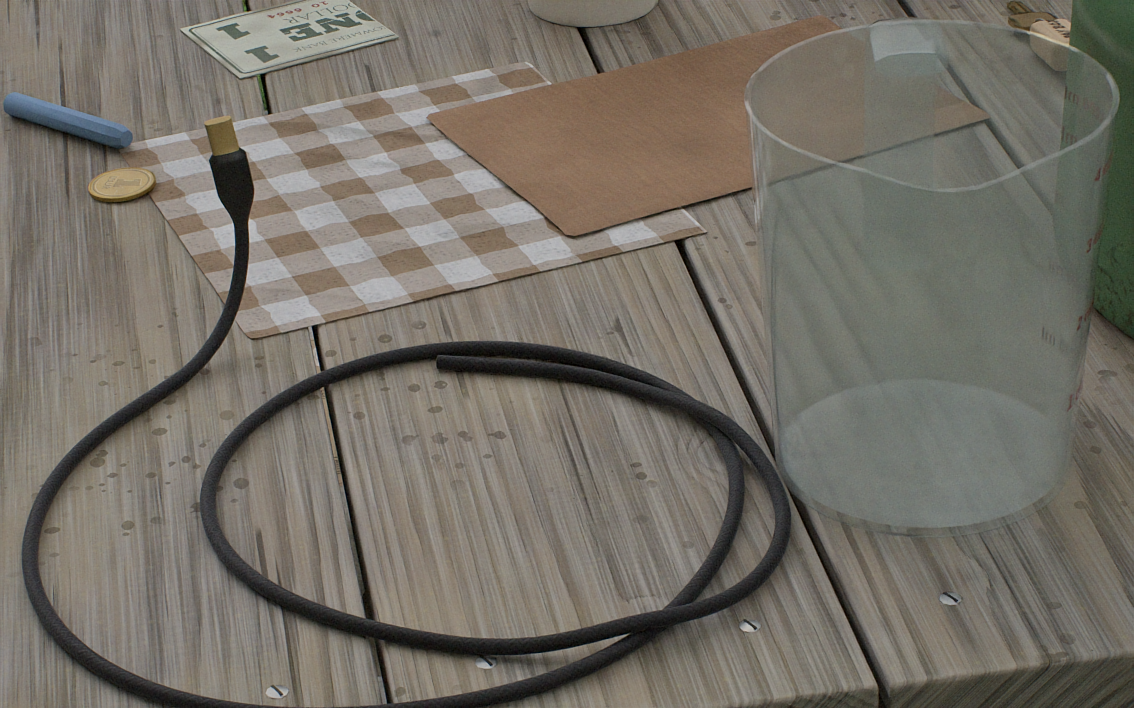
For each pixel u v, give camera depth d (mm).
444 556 922
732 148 1172
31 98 1223
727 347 1043
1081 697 866
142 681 861
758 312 1054
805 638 874
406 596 903
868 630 877
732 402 998
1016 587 893
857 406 899
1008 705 863
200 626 894
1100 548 910
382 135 1196
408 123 1207
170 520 948
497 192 1147
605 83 1231
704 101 1213
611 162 1162
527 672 865
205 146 1197
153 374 1033
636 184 1143
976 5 1292
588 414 995
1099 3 1001
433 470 968
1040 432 965
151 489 965
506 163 1164
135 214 1146
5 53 1292
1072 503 933
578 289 1075
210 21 1312
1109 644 865
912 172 964
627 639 869
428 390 1015
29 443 995
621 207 1126
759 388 1006
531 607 895
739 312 1054
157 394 1012
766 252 932
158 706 859
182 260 1110
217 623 895
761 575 896
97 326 1066
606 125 1194
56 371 1038
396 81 1248
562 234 1113
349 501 975
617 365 1014
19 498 964
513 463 969
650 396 996
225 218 1136
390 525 939
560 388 1012
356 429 993
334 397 1014
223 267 1101
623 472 961
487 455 975
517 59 1263
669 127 1192
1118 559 904
